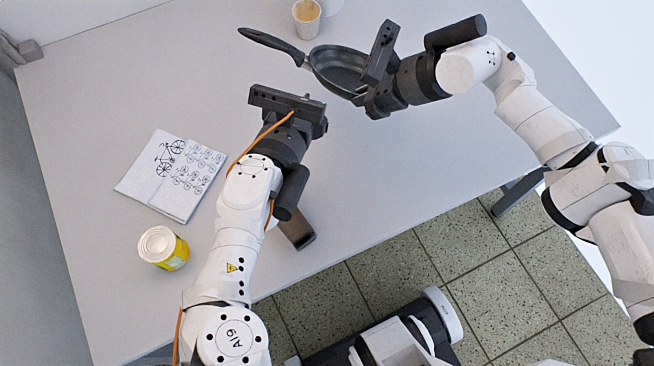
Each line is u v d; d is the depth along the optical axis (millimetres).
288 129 769
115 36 1241
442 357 1501
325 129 850
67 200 1076
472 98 1163
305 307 1724
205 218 1057
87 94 1178
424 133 1130
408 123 1140
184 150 1098
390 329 1115
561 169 684
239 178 668
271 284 1003
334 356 1465
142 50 1225
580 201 647
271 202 682
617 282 598
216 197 1075
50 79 1194
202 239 1040
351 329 1695
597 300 1725
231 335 510
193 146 1101
